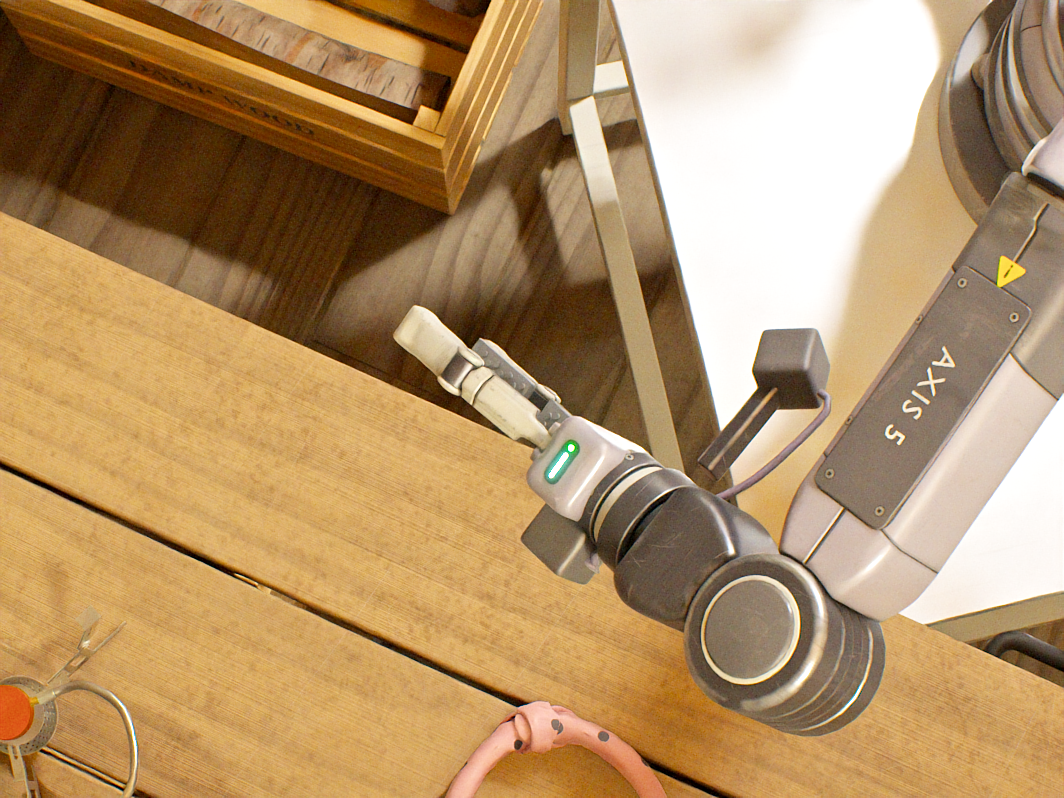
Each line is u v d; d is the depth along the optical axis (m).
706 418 2.205
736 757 1.308
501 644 1.324
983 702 1.305
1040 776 1.297
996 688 1.306
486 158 2.254
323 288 2.243
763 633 0.836
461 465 1.341
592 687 1.318
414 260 2.242
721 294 1.515
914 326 0.846
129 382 1.358
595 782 1.310
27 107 2.286
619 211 2.103
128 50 2.120
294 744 1.322
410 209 2.250
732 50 1.540
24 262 1.372
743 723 1.311
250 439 1.349
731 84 1.536
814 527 0.845
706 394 1.537
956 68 1.484
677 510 0.879
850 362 1.504
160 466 1.349
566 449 0.912
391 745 1.319
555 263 2.235
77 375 1.360
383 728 1.320
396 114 2.201
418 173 2.121
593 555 0.925
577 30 1.935
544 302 2.230
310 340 2.240
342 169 2.225
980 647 2.159
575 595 1.326
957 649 1.310
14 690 1.283
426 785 1.314
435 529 1.336
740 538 0.870
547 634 1.324
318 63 2.193
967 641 2.029
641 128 1.563
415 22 2.266
